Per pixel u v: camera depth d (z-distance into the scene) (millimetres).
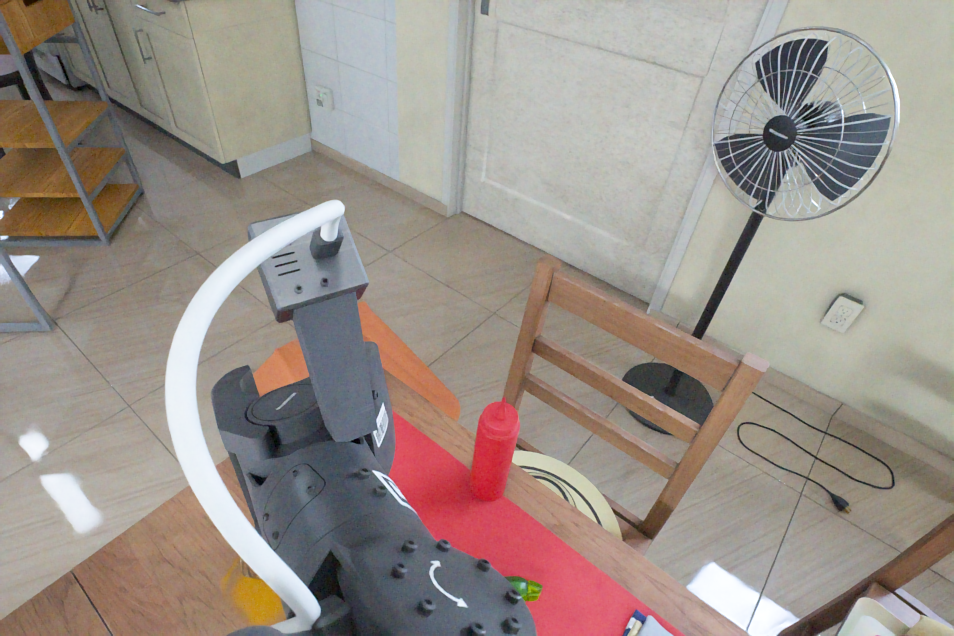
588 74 1938
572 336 2110
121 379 1844
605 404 1867
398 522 209
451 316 2161
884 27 1299
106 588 657
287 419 269
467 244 2532
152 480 1574
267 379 1868
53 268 2261
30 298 1881
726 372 811
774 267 1762
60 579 662
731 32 1580
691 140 1813
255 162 2908
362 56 2526
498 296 2266
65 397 1777
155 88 2840
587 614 661
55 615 632
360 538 197
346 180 2921
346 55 2594
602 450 1728
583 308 933
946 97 1288
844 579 1456
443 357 1995
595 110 1991
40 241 2351
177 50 2493
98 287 2187
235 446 268
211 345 1982
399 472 794
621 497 1608
